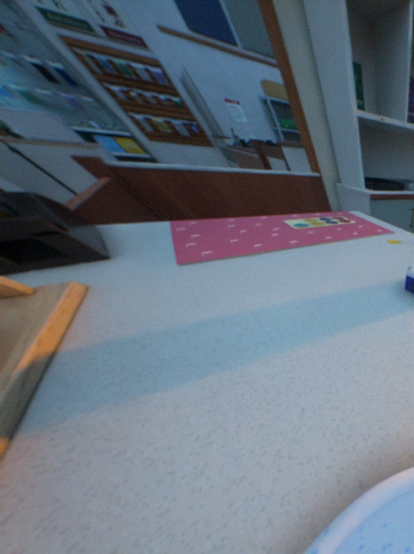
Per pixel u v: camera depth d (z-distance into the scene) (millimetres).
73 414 107
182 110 2826
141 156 2744
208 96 2875
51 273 202
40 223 188
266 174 923
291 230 366
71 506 81
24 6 1911
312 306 200
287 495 90
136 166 695
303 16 687
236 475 94
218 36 2575
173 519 81
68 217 243
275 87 2975
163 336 153
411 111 990
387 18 737
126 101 2540
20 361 117
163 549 75
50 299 160
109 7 2114
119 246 260
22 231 184
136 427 105
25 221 182
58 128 1579
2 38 1944
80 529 77
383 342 170
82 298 177
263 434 108
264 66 2966
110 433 102
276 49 728
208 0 2374
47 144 1571
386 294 231
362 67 858
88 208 445
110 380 123
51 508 80
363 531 75
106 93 2438
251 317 179
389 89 891
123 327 156
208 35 2532
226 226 350
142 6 2204
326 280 243
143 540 76
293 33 700
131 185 721
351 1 693
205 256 255
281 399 124
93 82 2347
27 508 80
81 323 155
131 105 2584
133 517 81
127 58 2356
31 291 163
